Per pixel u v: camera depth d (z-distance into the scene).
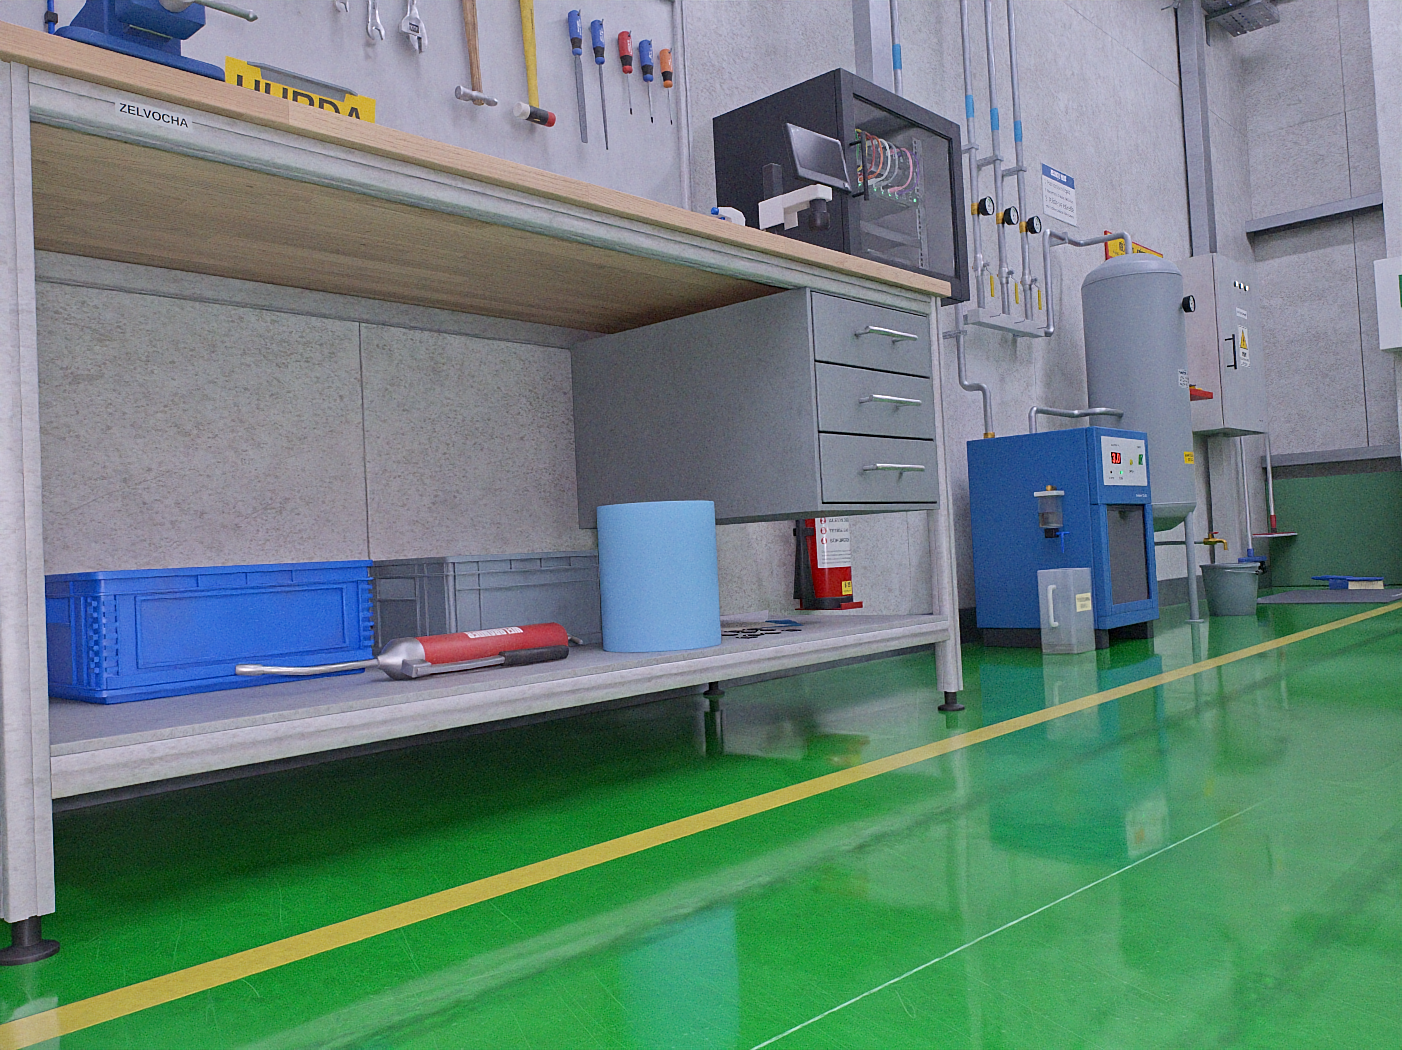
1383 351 6.102
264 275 1.945
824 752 1.947
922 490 2.302
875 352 2.205
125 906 1.236
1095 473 3.436
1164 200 5.501
